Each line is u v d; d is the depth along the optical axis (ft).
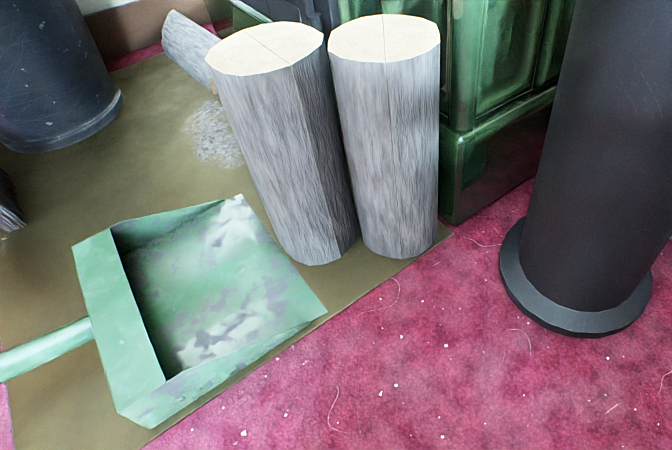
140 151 2.015
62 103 1.956
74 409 1.202
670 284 1.443
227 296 1.440
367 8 1.366
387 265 1.524
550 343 1.323
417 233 1.451
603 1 0.709
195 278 1.492
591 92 0.828
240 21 2.303
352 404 1.220
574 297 1.272
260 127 1.054
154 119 2.194
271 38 1.058
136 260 1.552
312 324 1.382
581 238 1.086
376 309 1.420
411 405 1.215
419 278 1.493
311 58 1.001
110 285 1.297
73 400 1.220
